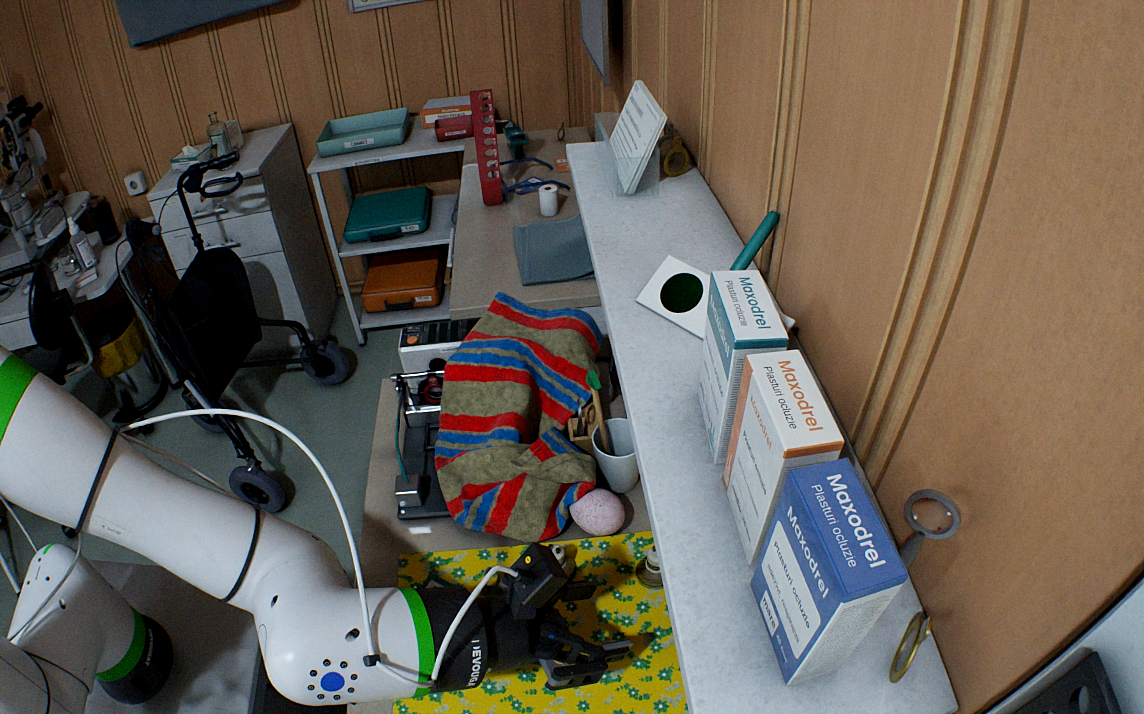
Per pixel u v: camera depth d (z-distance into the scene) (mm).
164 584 859
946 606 300
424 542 821
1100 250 177
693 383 475
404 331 966
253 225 1954
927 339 316
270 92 2050
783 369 328
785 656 301
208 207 1879
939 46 253
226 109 2058
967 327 277
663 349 504
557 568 551
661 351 502
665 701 647
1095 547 186
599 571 780
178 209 1861
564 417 900
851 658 308
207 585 514
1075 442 201
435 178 2391
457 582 774
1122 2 130
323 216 2037
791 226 493
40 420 406
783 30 435
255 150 1947
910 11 268
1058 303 207
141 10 1611
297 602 476
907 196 316
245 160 1887
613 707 646
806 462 297
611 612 736
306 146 2222
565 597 670
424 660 493
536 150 1621
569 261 1203
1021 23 192
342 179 2291
